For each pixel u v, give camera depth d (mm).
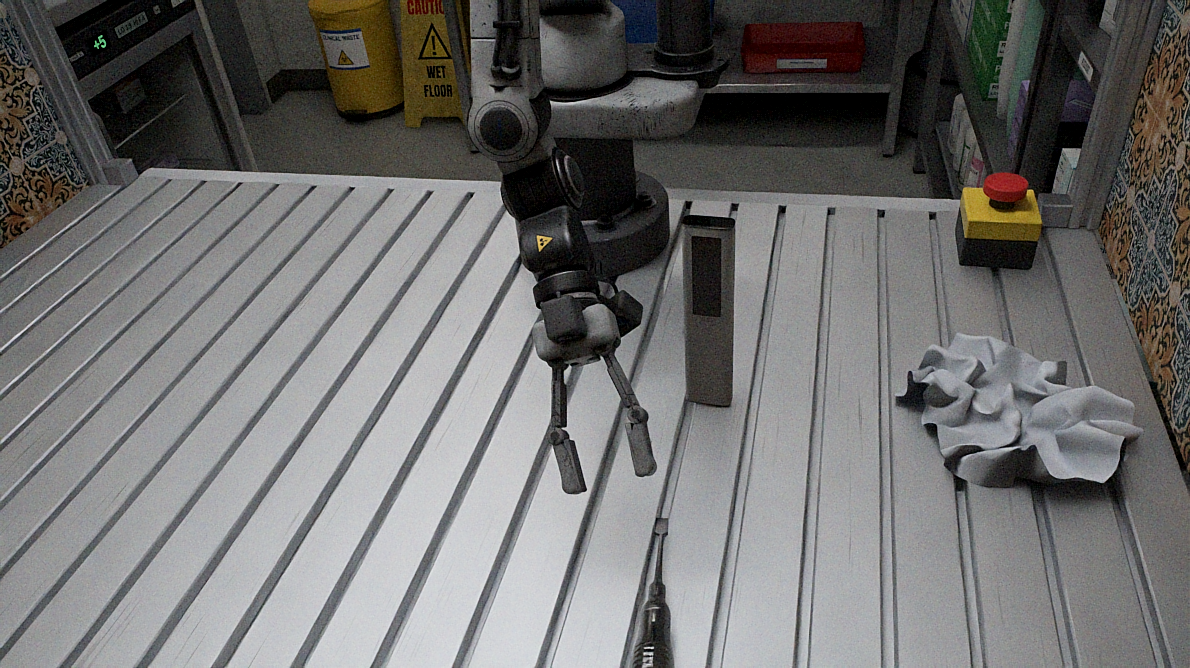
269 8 3670
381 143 3373
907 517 664
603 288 932
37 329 954
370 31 3365
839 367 803
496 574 665
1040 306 850
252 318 939
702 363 751
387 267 997
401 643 612
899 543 646
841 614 603
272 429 797
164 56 2371
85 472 772
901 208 1016
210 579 669
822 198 1048
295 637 623
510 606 629
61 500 749
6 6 1079
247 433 808
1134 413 729
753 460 722
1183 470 1141
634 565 649
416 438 773
